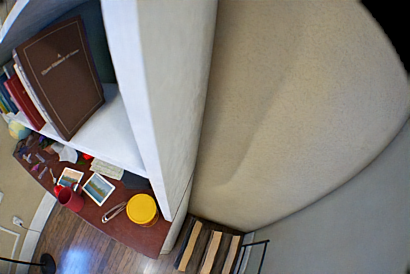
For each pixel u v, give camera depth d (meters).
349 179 0.329
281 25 0.149
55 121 0.235
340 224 0.320
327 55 0.139
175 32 0.104
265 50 0.213
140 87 0.109
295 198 0.576
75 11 0.182
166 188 0.291
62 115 0.247
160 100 0.140
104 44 0.292
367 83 0.103
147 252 0.497
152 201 0.507
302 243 0.509
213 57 0.276
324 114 0.248
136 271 1.119
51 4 0.065
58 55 0.165
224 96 0.355
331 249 0.318
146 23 0.068
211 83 0.337
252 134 0.419
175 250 1.225
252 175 0.579
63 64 0.188
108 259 1.151
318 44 0.134
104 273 1.082
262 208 0.778
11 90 0.172
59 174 0.643
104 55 0.326
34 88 0.155
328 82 0.183
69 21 0.132
